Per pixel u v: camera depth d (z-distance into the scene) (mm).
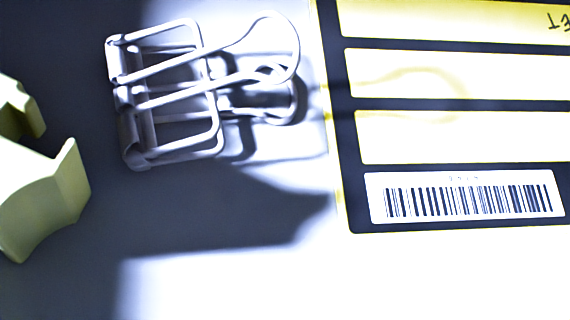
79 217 118
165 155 128
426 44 155
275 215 127
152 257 118
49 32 134
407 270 128
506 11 167
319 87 143
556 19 170
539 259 136
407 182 137
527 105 154
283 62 144
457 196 138
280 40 147
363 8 156
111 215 120
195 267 119
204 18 145
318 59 146
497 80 155
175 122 131
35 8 136
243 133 134
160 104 121
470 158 143
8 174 91
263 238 125
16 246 104
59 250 115
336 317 121
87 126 127
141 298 114
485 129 148
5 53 129
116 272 115
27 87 127
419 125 144
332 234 128
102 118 128
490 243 135
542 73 160
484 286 130
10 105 104
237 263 121
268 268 122
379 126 142
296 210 129
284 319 119
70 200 107
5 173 91
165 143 129
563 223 141
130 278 115
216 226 123
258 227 125
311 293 122
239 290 119
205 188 126
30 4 136
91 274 114
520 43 163
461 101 150
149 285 116
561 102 157
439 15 161
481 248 134
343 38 150
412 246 130
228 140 132
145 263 117
